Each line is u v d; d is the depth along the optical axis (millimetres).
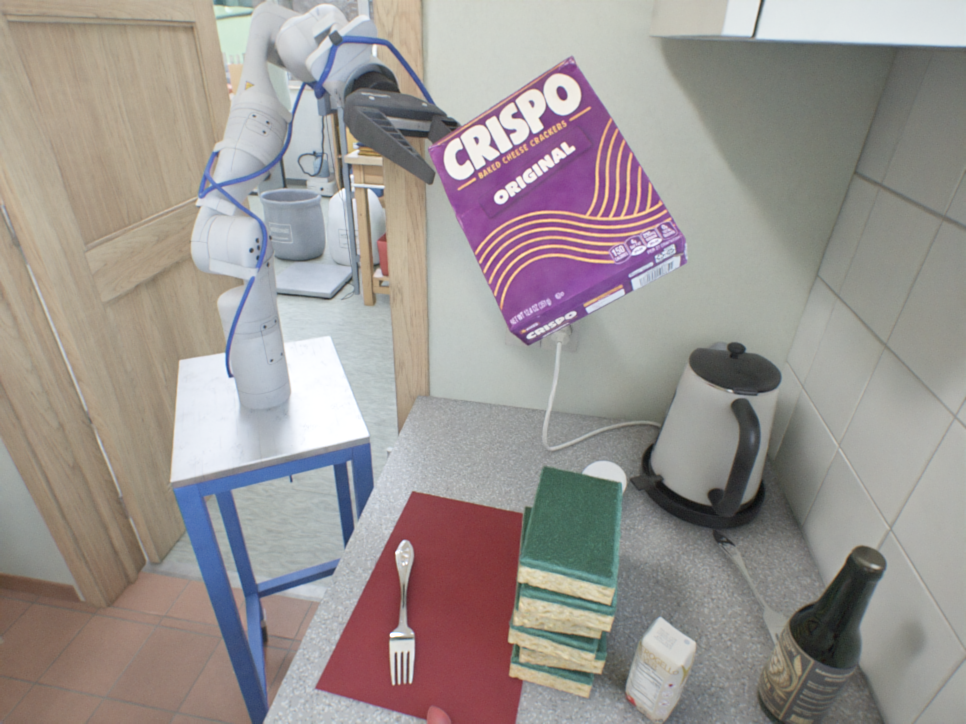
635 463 895
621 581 700
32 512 1454
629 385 972
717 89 729
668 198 807
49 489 1380
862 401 669
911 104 638
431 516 782
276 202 3795
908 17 305
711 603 677
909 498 566
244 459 861
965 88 550
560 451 915
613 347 940
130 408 1552
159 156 1591
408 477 850
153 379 1652
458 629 635
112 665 1474
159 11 1523
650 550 744
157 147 1580
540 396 1014
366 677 585
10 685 1421
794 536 773
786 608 674
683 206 809
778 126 739
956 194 546
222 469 841
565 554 498
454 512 790
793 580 710
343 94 648
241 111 894
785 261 824
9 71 1124
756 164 766
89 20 1306
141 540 1701
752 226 807
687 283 864
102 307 1419
